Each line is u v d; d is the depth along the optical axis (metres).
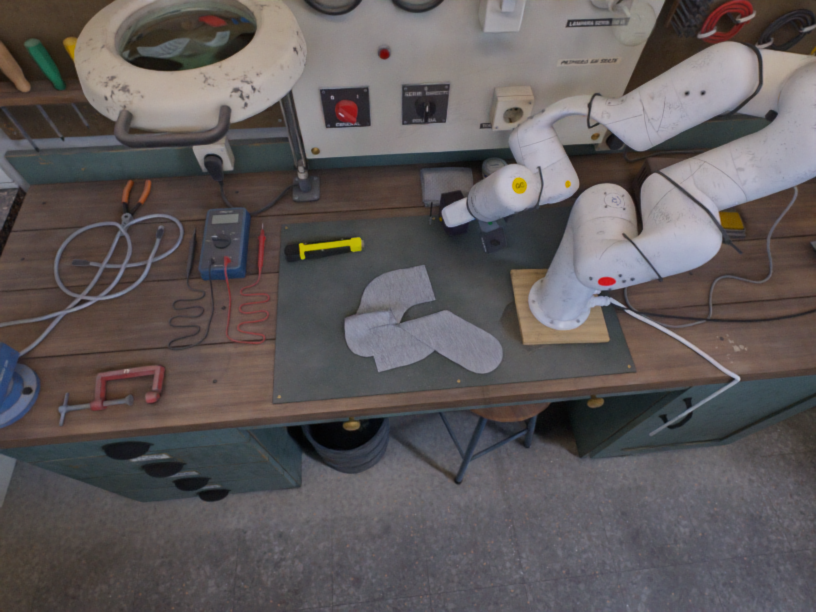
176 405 0.906
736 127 1.245
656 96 0.660
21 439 0.868
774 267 1.103
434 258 1.088
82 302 1.013
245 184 1.193
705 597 1.543
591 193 0.777
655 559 1.594
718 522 1.656
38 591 1.508
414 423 1.805
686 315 1.032
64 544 1.575
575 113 0.726
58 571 1.536
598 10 0.821
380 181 1.209
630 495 1.694
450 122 0.989
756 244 1.135
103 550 1.569
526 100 0.913
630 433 1.410
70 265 1.059
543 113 0.752
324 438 1.763
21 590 1.508
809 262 1.112
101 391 0.900
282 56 0.434
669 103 0.651
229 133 1.130
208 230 1.071
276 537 1.600
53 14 0.859
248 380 0.934
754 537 1.635
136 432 0.896
